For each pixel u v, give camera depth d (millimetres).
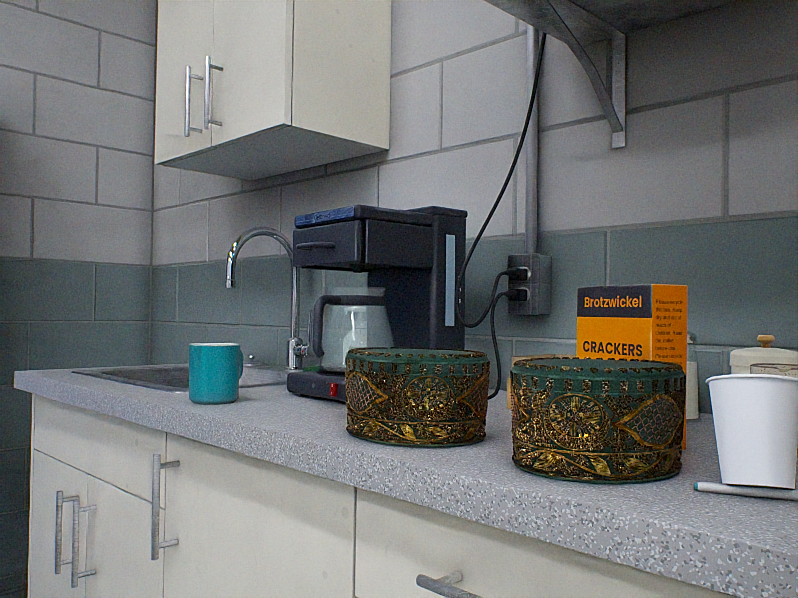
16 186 2219
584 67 1150
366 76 1589
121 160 2457
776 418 582
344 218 1153
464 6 1486
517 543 656
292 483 912
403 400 786
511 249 1383
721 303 1091
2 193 2194
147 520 1214
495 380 1405
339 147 1628
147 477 1217
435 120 1539
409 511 758
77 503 1347
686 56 1140
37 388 1523
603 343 848
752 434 585
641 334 790
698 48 1126
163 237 2471
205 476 1074
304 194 1878
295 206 1907
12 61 2211
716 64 1105
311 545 881
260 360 2013
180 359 2360
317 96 1490
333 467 790
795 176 1020
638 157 1196
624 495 590
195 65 1706
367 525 806
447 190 1509
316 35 1488
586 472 630
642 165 1190
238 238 1653
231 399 1129
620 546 539
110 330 2429
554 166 1316
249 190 2082
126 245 2469
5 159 2196
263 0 1495
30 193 2248
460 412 791
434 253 1236
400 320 1296
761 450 580
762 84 1059
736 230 1078
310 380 1195
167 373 1774
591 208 1258
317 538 872
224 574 1028
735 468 591
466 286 1465
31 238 2253
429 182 1548
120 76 2455
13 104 2213
